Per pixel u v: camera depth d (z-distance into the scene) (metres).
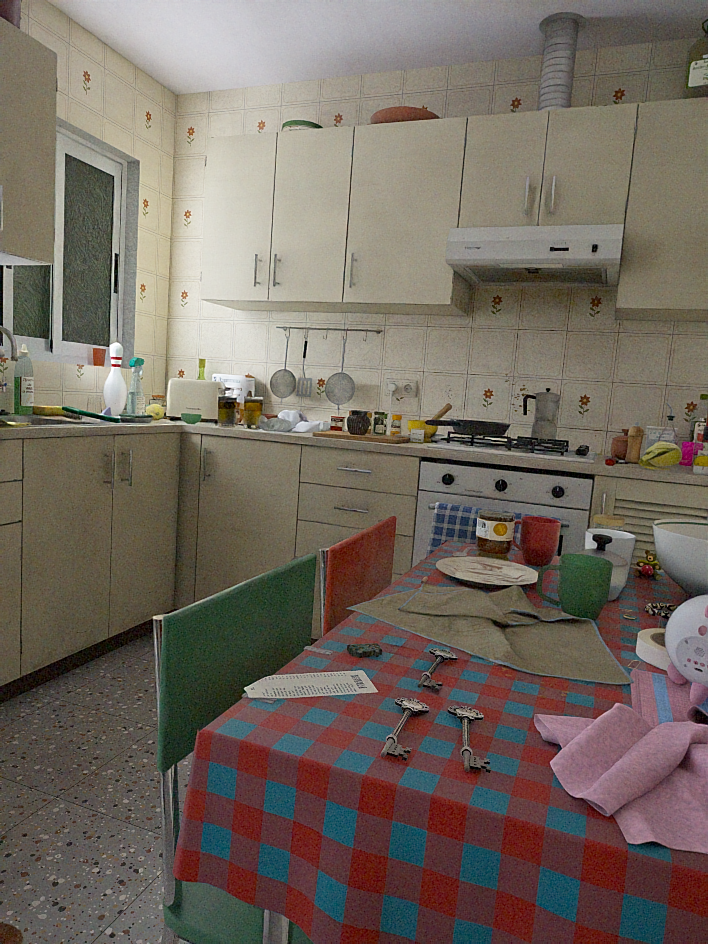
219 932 0.761
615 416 2.715
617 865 0.491
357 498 2.517
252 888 0.602
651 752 0.596
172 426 2.703
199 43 2.805
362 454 2.495
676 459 2.152
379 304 2.730
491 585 1.157
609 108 2.331
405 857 0.549
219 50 2.852
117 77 2.950
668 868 0.480
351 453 2.510
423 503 2.427
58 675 2.368
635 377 2.676
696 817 0.532
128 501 2.511
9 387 2.602
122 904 1.364
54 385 2.810
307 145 2.748
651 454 2.259
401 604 1.039
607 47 2.610
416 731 0.647
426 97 2.880
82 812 1.642
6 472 1.986
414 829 0.547
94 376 3.019
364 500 2.508
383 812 0.555
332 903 0.562
